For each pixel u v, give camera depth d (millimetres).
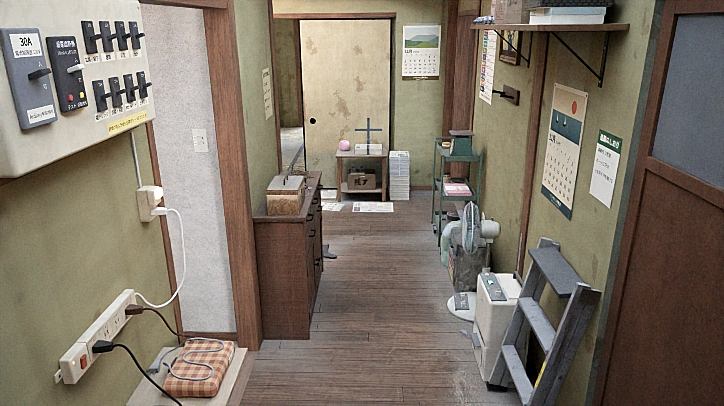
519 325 2369
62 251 1056
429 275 3666
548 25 1633
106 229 1230
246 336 2799
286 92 8900
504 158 3181
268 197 2658
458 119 5183
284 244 2725
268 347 2862
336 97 5253
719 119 1234
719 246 1228
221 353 1445
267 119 3105
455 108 5147
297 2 4943
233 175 2485
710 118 1267
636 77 1587
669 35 1421
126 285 1330
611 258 1762
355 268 3783
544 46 2405
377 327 3042
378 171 5509
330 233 4425
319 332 2998
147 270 1454
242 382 2578
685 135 1368
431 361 2730
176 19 2342
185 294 2836
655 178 1507
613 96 1739
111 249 1253
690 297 1340
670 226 1431
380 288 3492
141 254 1416
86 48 1010
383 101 5253
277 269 2778
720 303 1225
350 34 5039
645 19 1535
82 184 1128
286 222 2682
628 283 1665
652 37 1515
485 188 3717
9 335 902
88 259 1152
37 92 848
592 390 1952
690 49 1347
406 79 5154
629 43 1631
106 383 1230
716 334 1239
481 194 3854
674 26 1410
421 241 4243
